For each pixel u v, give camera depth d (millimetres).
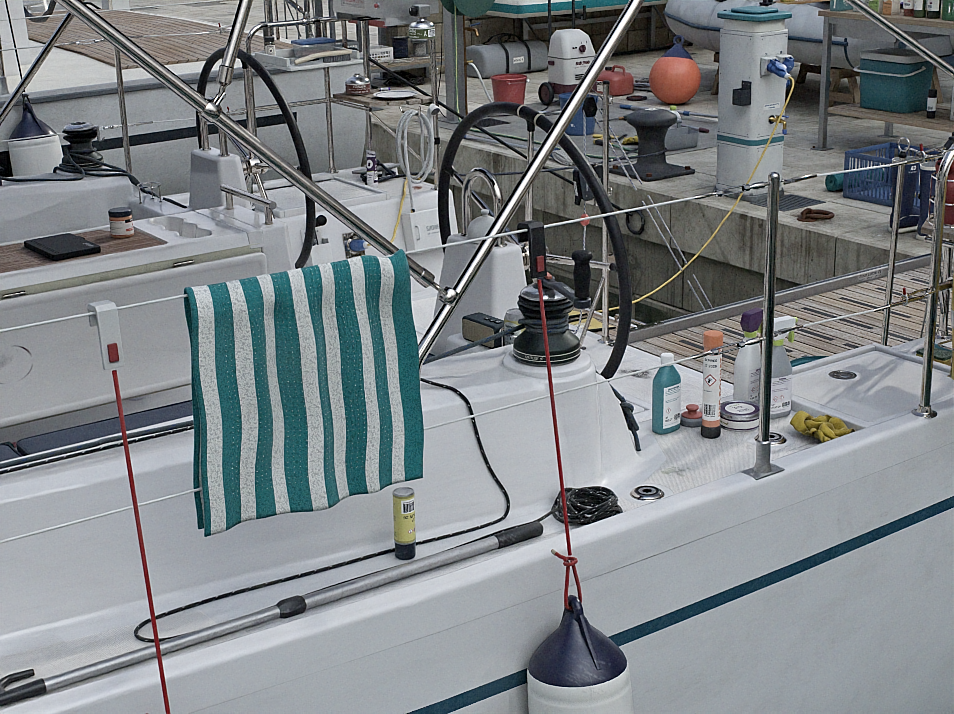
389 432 2787
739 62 7905
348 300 2661
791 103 11033
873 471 3635
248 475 2638
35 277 4022
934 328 3675
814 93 11435
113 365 2440
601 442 3523
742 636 3500
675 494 3320
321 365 2661
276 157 2934
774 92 7944
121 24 8570
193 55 7405
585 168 3803
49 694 2647
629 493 3450
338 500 2746
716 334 3674
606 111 5550
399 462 2820
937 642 4035
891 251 4936
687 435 3777
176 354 4282
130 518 2932
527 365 3416
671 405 3771
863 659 3836
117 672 2716
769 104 7944
